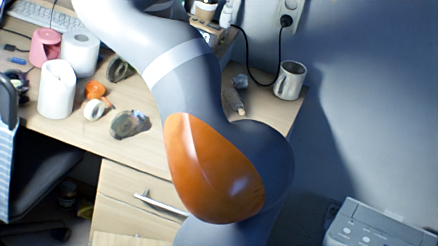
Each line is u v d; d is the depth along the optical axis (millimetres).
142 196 2165
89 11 1585
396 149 2650
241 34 2621
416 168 2660
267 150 1504
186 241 1621
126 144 2178
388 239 2461
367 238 2438
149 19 1574
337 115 2655
